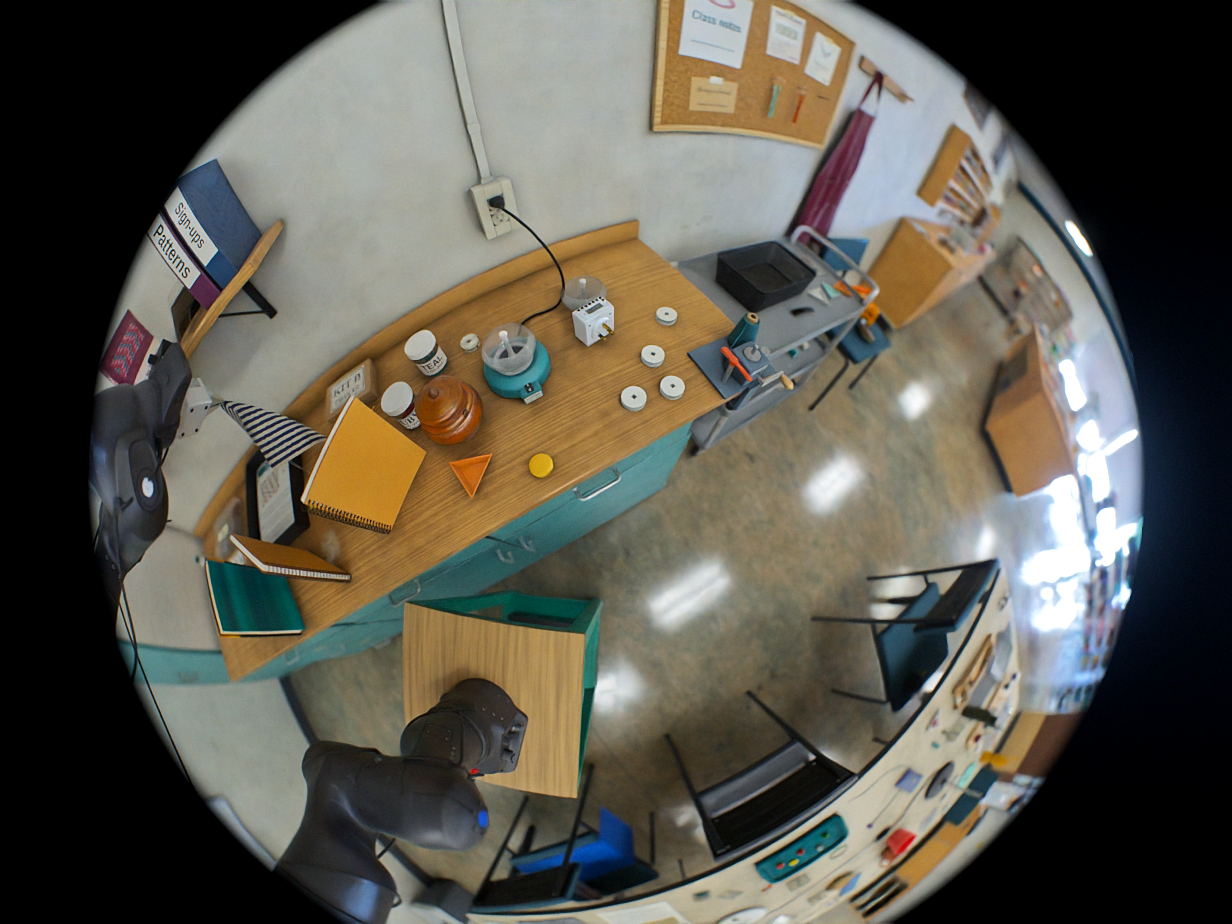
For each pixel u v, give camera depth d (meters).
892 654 0.760
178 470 0.278
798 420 1.554
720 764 1.030
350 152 0.206
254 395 0.422
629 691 1.165
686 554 1.349
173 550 0.278
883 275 1.540
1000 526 1.326
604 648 1.225
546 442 0.553
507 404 0.577
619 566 1.334
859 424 1.558
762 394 1.053
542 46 0.179
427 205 0.404
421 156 0.303
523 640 0.531
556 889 0.300
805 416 1.563
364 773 0.154
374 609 0.640
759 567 1.327
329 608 0.446
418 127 0.244
